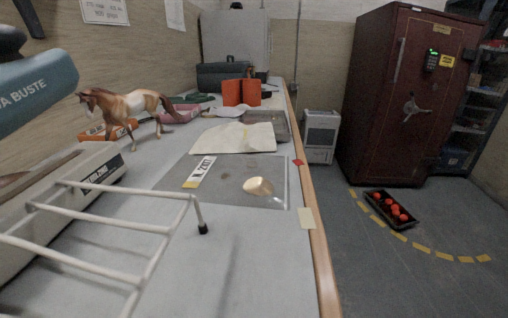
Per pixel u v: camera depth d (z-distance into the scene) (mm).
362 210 1413
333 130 1778
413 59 1076
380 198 1528
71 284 142
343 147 1867
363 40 1394
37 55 154
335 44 1656
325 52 1704
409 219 1272
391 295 843
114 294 142
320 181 1760
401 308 777
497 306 699
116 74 581
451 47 986
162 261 176
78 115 457
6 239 107
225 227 217
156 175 310
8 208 137
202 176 303
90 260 167
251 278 164
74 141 451
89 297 135
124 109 346
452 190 1578
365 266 1007
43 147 363
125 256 177
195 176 304
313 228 215
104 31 498
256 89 663
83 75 455
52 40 346
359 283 922
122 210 235
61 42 370
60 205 186
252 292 153
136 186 282
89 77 477
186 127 520
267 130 416
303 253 187
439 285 840
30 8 281
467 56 980
